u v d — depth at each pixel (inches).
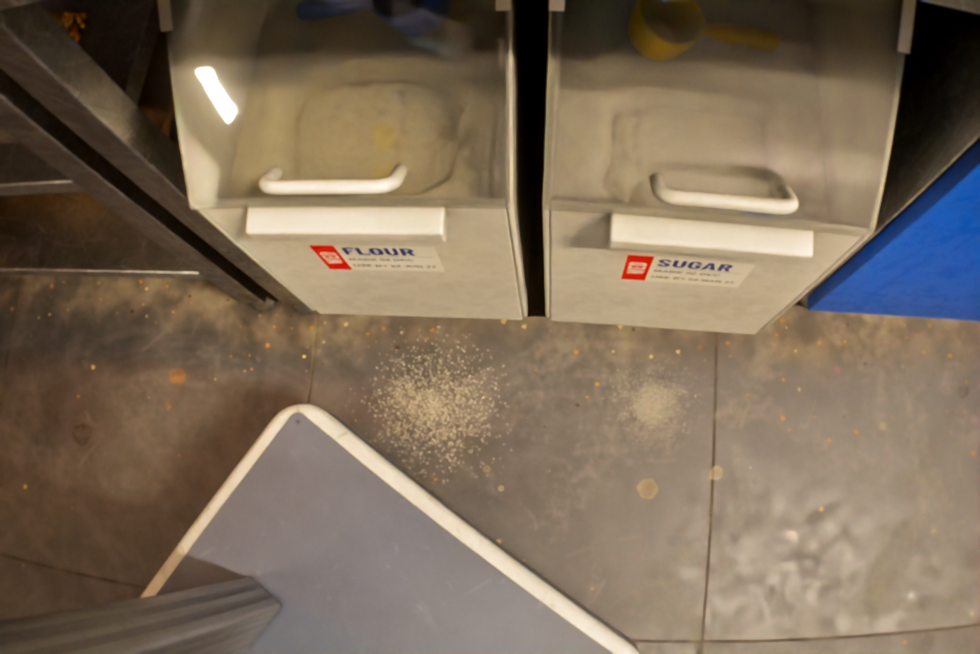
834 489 42.73
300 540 35.83
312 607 35.10
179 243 34.73
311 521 35.99
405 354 46.44
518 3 26.14
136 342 47.98
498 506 44.14
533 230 47.48
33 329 48.88
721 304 36.06
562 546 43.38
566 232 28.58
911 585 40.96
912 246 28.78
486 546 35.27
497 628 34.31
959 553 41.04
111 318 48.50
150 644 22.26
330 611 35.00
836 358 44.37
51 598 44.70
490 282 35.62
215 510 36.47
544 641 34.01
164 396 47.05
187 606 27.12
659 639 41.76
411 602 34.85
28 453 46.97
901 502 42.14
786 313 45.21
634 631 41.99
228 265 40.03
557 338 45.96
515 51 25.15
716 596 42.02
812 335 44.79
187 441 46.31
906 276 32.57
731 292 33.98
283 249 32.13
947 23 22.02
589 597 42.63
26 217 42.01
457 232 29.22
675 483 43.64
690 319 39.38
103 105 22.22
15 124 22.17
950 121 22.64
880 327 44.53
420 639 34.44
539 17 50.79
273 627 35.00
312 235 27.06
